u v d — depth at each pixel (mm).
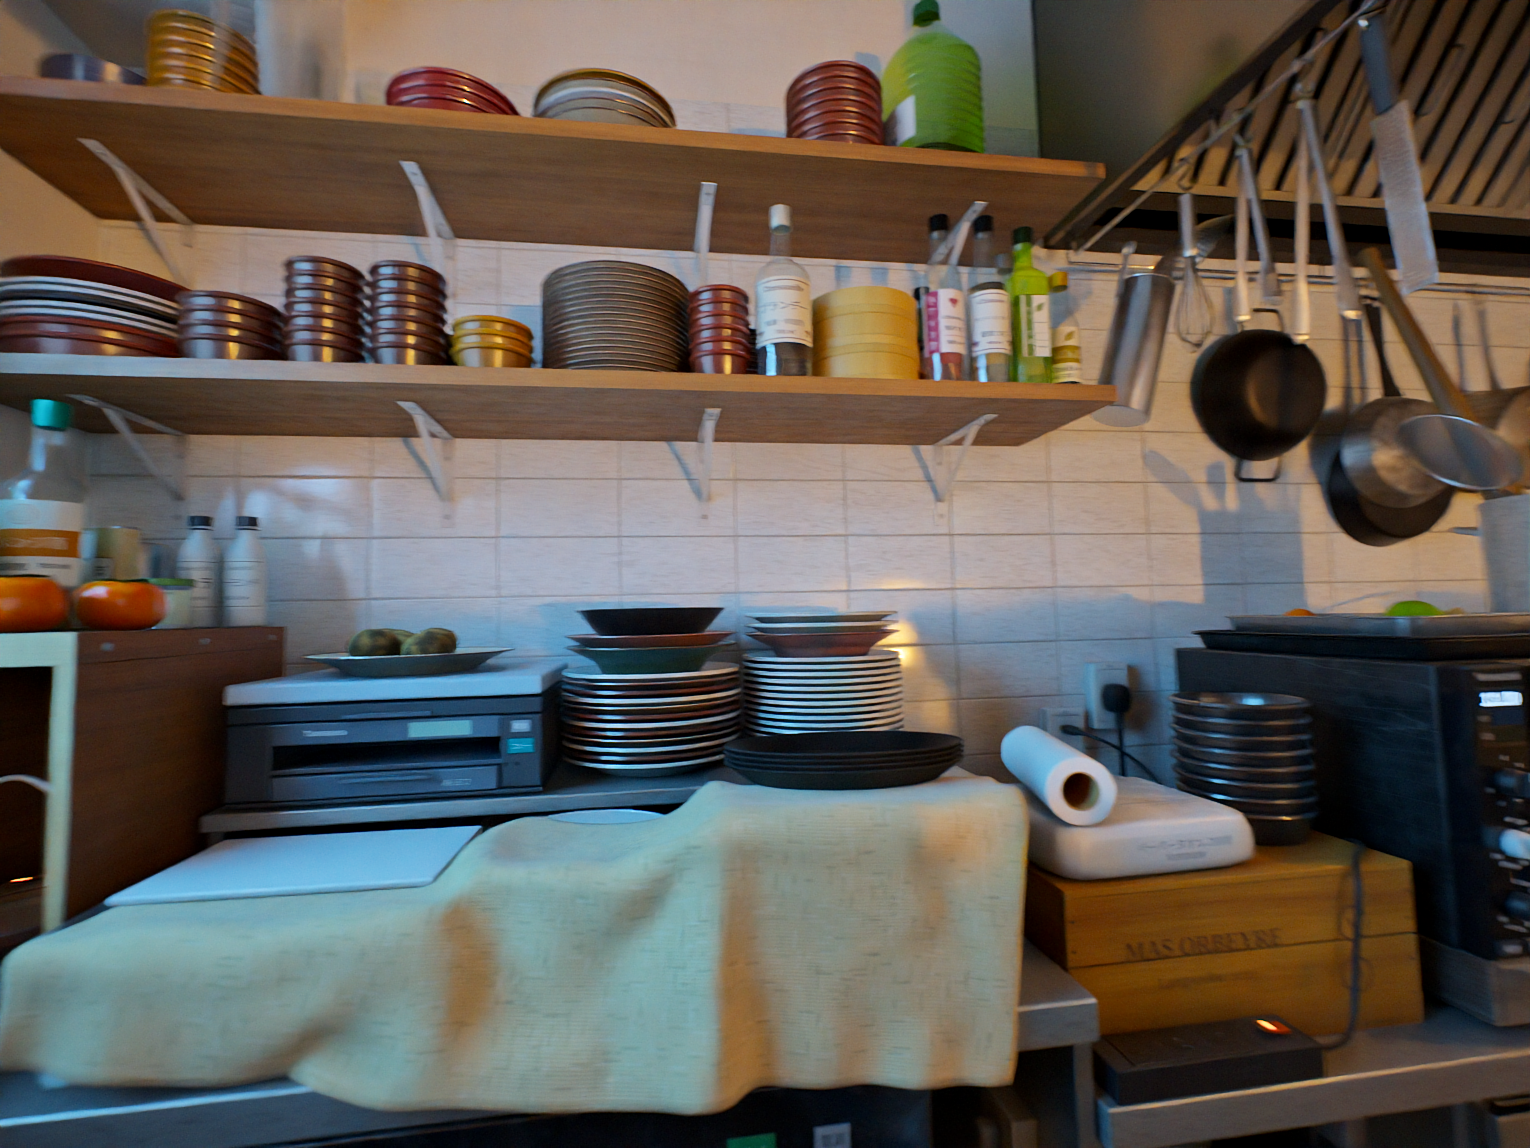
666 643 958
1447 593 1463
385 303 933
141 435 1119
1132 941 736
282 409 1006
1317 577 1420
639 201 1115
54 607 698
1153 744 1341
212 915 612
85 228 1106
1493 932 753
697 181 1067
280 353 954
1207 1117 669
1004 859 661
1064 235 1330
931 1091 1013
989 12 1403
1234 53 927
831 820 645
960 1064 630
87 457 1104
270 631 1007
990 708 1297
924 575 1296
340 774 848
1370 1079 697
